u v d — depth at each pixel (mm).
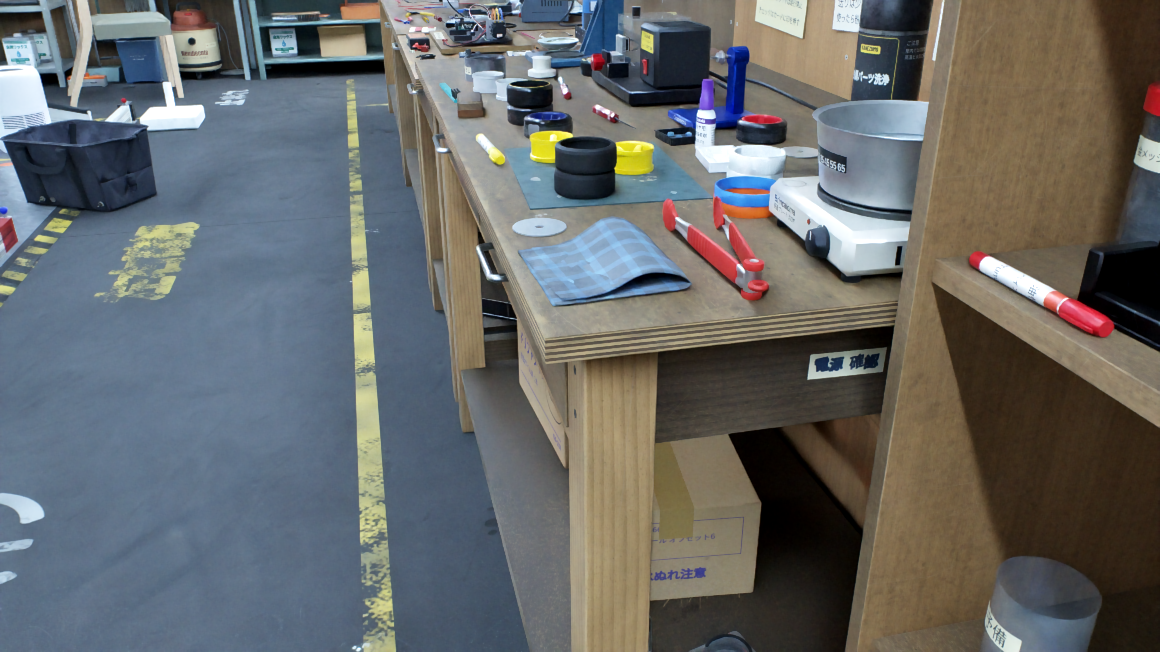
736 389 769
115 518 1779
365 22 6180
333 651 1460
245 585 1602
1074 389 728
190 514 1789
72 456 1980
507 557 1435
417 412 2142
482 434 1748
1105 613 820
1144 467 784
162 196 3735
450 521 1765
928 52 1203
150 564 1655
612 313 684
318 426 2088
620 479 749
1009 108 610
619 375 708
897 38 871
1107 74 617
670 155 1108
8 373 2332
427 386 2257
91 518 1779
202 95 5697
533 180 1006
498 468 1643
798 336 761
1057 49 600
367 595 1577
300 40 6598
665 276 745
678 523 1274
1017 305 569
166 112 4874
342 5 6369
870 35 884
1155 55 619
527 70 1671
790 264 774
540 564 1404
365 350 2439
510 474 1625
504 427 1771
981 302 600
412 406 2168
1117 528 809
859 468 1498
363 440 2031
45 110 4369
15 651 1464
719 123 1220
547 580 1371
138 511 1799
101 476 1910
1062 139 630
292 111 5245
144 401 2197
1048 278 609
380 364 2366
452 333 2107
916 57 883
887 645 786
